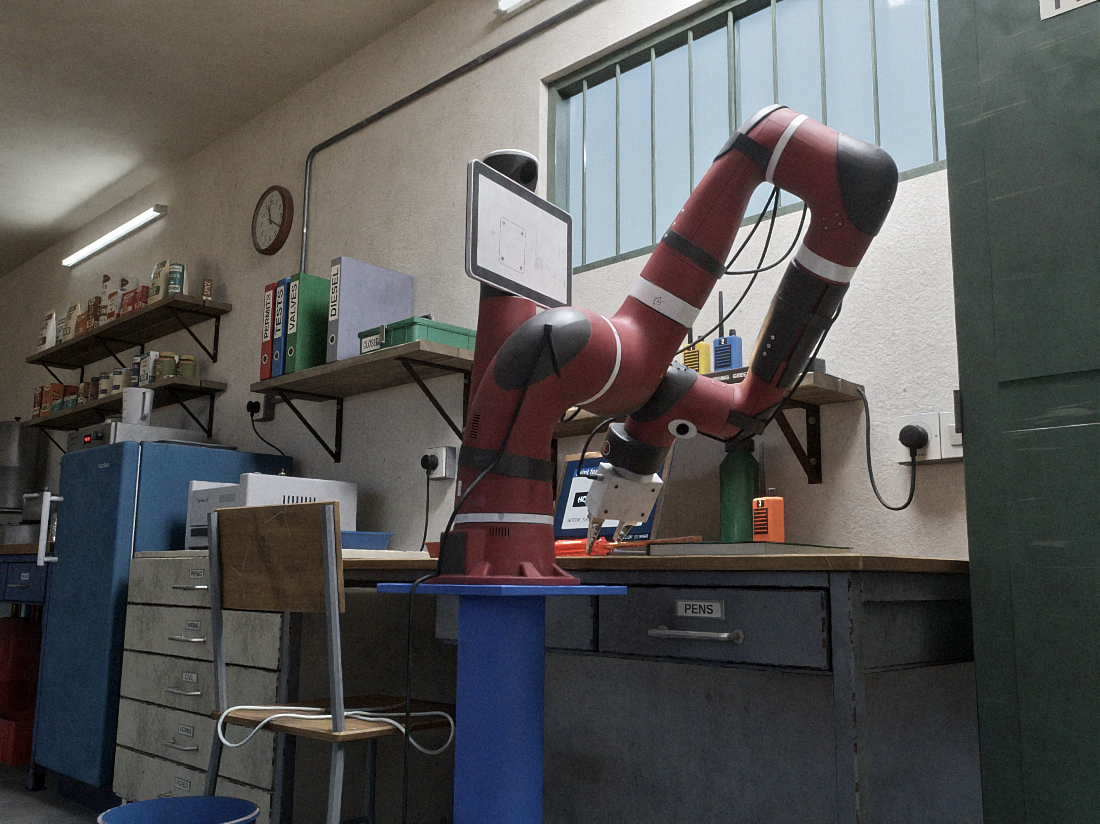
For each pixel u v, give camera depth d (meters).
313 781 2.264
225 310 3.976
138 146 4.352
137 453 3.062
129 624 2.847
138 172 4.634
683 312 1.458
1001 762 1.293
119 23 3.381
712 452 2.234
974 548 1.351
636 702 2.300
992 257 1.380
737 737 2.099
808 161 1.380
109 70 3.698
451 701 2.562
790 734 2.012
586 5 2.701
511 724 1.271
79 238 5.374
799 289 1.445
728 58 2.422
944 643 1.475
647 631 1.463
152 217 4.634
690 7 2.453
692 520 2.250
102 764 2.893
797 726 2.003
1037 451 1.306
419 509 2.967
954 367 1.864
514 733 1.271
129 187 4.815
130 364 4.663
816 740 1.970
